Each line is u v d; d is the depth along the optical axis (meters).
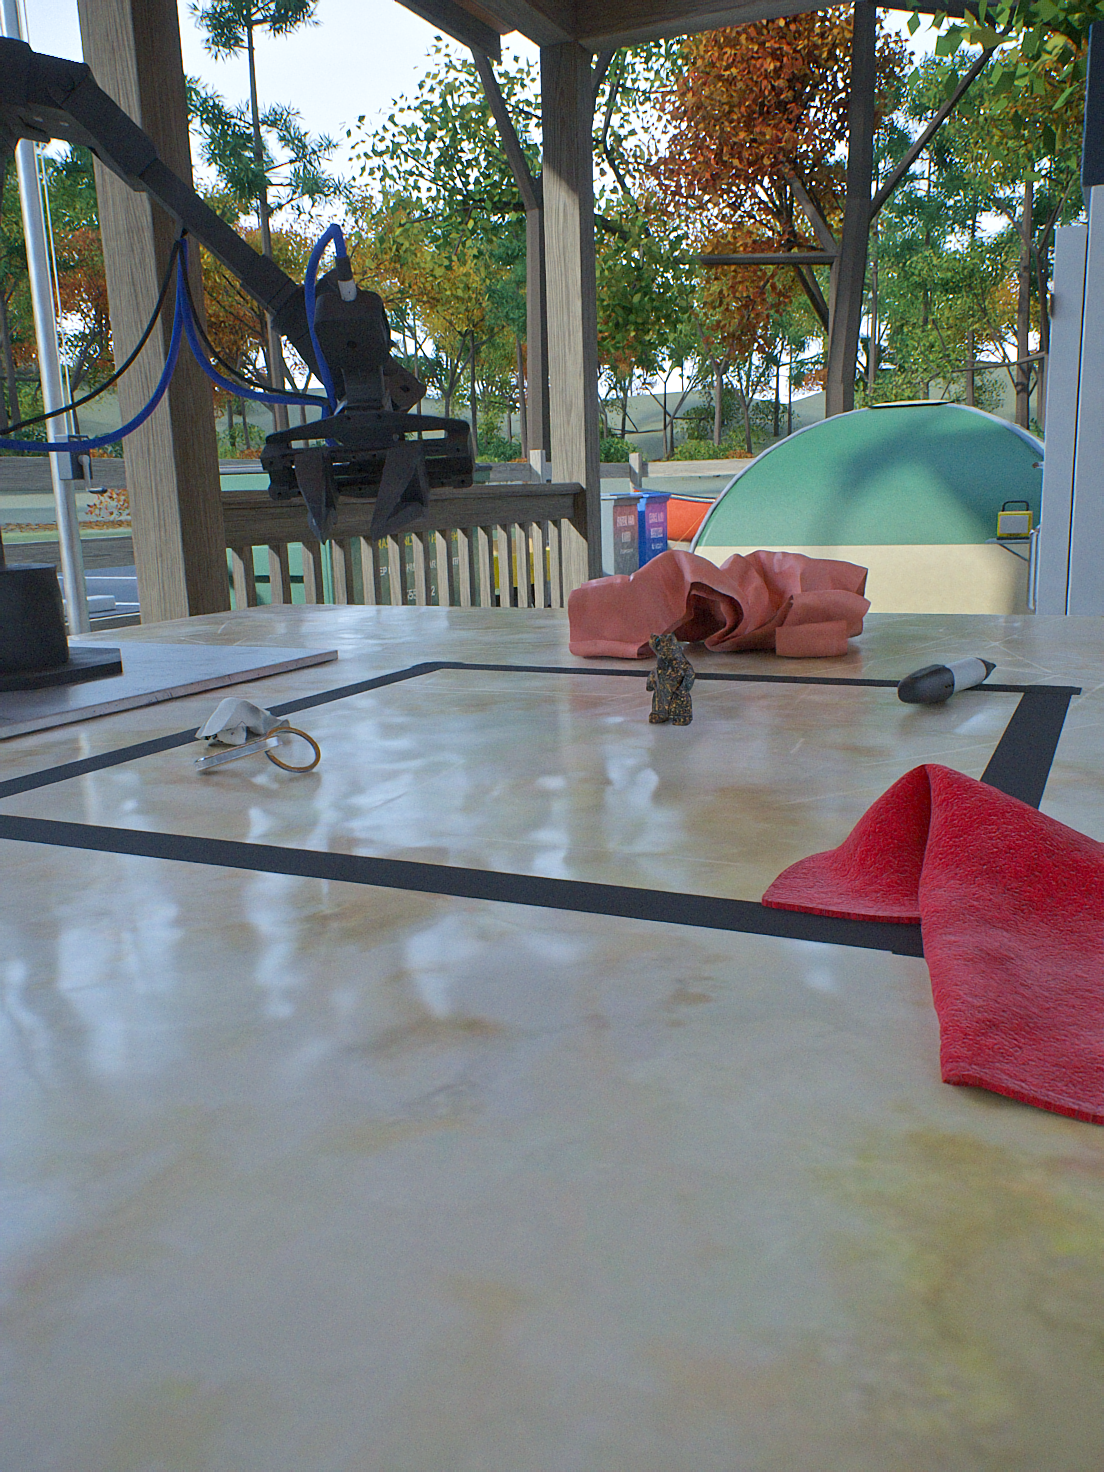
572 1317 0.209
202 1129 0.275
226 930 0.399
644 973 0.354
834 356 15.965
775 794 0.550
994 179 27.418
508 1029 0.320
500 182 17.632
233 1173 0.256
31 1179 0.257
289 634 1.237
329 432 0.879
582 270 4.352
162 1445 0.184
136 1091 0.293
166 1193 0.250
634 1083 0.289
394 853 0.478
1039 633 1.067
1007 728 0.676
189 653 1.041
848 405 16.056
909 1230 0.230
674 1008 0.330
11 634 0.892
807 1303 0.211
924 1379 0.193
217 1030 0.325
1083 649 0.964
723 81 22.733
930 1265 0.220
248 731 0.714
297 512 3.009
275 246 49.785
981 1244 0.226
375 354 0.858
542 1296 0.215
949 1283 0.215
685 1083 0.288
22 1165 0.262
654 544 9.579
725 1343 0.202
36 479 5.106
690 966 0.358
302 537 3.033
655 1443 0.181
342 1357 0.201
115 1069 0.305
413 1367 0.198
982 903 0.369
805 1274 0.218
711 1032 0.315
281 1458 0.181
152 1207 0.245
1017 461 6.042
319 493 0.822
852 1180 0.247
